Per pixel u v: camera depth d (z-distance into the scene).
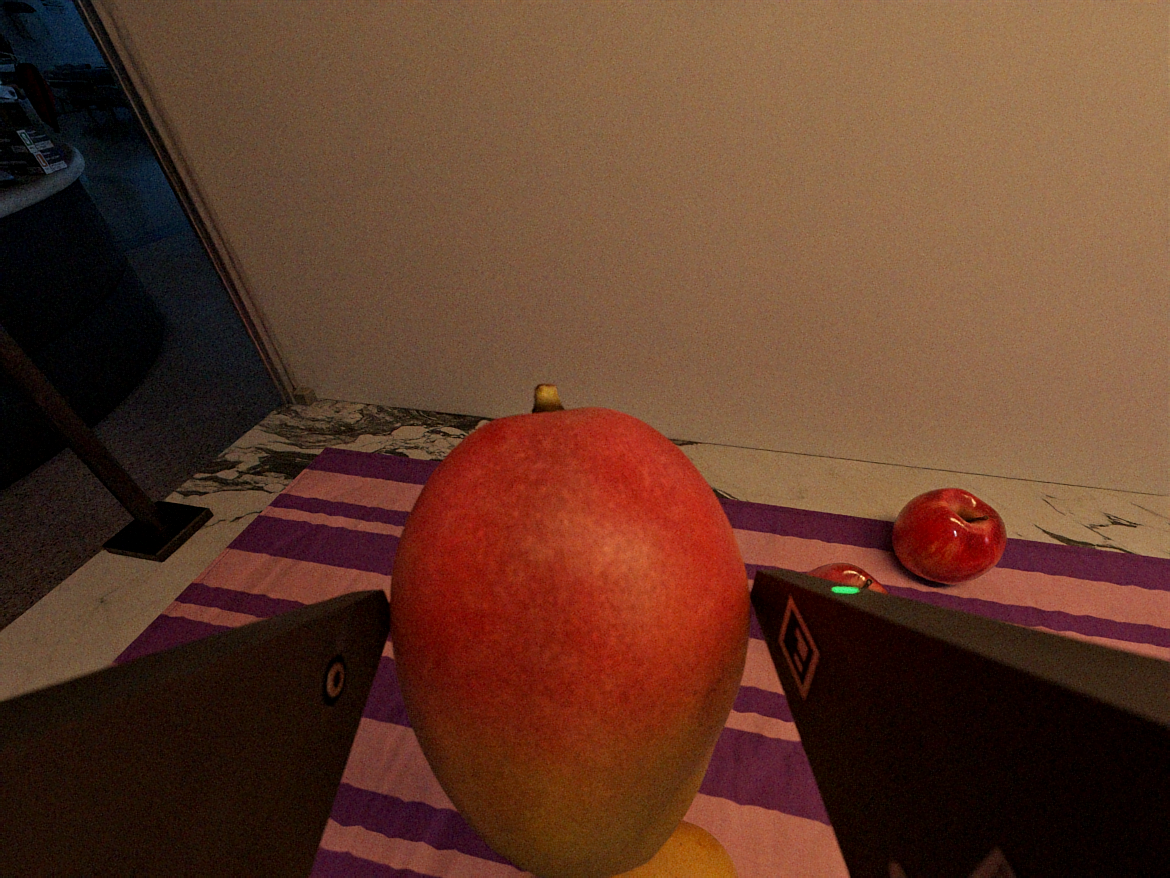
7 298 1.691
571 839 0.102
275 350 0.618
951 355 0.466
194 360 2.357
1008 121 0.355
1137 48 0.322
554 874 0.111
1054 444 0.502
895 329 0.461
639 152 0.412
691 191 0.422
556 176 0.436
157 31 0.428
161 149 0.476
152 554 0.456
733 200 0.420
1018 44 0.331
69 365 1.885
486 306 0.530
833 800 0.084
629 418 0.119
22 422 1.732
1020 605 0.418
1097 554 0.458
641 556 0.091
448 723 0.099
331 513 0.506
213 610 0.422
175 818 0.055
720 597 0.099
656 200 0.432
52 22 9.252
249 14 0.406
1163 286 0.400
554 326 0.529
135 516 0.460
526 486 0.095
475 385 0.600
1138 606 0.417
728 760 0.332
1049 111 0.348
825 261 0.436
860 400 0.513
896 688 0.065
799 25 0.345
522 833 0.103
